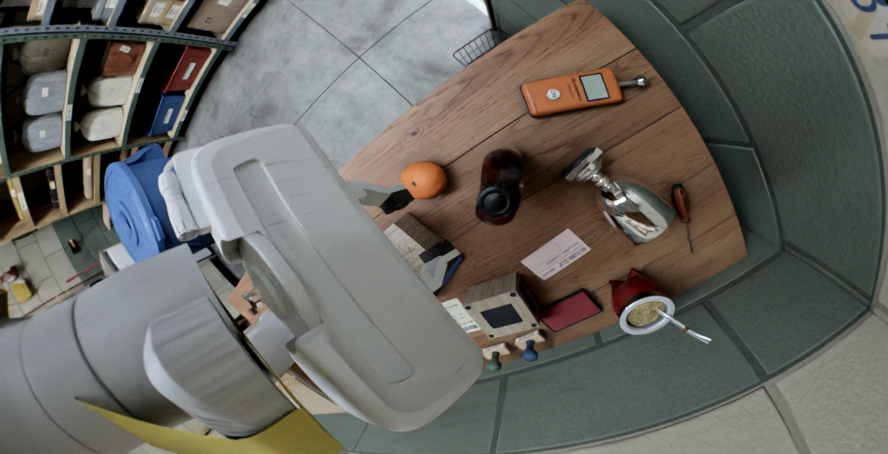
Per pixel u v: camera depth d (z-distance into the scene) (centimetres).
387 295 12.8
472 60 101.9
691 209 36.2
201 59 108.5
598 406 35.3
